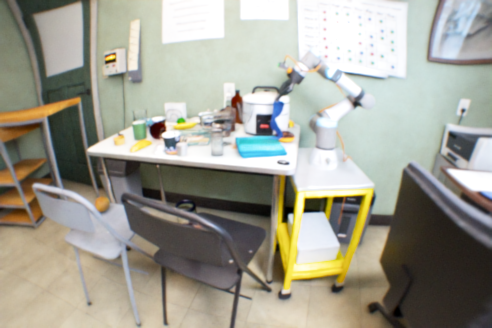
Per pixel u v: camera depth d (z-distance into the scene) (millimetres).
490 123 1178
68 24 1694
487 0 975
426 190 500
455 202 403
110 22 1591
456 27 1036
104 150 1187
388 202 1630
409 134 1401
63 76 1916
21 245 1388
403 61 1215
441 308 404
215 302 1184
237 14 1396
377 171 1569
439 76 1170
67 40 1766
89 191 2251
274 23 1370
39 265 1237
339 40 1299
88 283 1190
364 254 1446
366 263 1366
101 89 1860
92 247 906
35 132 2153
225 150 1144
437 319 414
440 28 1057
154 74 1697
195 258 675
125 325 971
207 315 1100
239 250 946
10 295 1032
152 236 716
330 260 1163
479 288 329
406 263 573
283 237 1358
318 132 1033
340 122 1516
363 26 1210
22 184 1806
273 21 1366
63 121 2141
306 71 1030
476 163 942
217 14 1420
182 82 1673
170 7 1456
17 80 1844
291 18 1329
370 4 1126
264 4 1327
